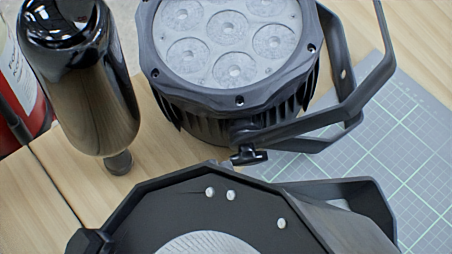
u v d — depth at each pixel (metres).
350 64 0.900
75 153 0.899
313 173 0.878
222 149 0.895
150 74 0.775
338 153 0.886
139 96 0.924
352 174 0.876
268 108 0.773
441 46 0.938
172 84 0.765
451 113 0.901
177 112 0.823
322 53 0.939
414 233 0.848
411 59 0.933
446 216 0.854
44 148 0.902
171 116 0.832
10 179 0.889
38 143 0.905
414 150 0.885
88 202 0.875
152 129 0.907
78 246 0.633
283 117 0.841
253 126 0.792
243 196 0.585
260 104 0.754
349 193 0.848
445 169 0.875
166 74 0.768
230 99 0.753
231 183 0.592
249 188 0.583
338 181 0.798
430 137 0.891
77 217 0.887
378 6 0.779
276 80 0.756
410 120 0.899
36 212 0.872
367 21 0.955
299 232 0.556
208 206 0.602
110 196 0.877
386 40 0.756
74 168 0.891
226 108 0.754
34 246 0.857
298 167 0.881
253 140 0.789
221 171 0.591
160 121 0.911
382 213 0.829
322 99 0.913
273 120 0.830
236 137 0.793
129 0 2.014
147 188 0.634
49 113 1.255
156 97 0.817
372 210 0.838
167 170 0.887
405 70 0.927
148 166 0.890
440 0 0.963
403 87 0.916
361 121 0.867
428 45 0.939
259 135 0.781
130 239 0.641
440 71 0.925
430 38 0.943
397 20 0.954
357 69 0.927
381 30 0.762
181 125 0.875
